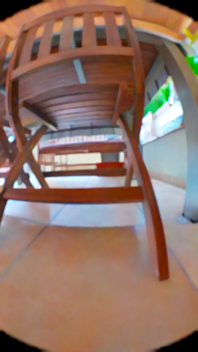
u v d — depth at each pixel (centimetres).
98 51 16.6
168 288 7.7
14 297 5.2
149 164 121.2
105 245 20.9
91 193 21.9
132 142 30.4
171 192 55.4
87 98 32.2
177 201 40.9
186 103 20.7
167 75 32.4
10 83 19.3
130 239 22.3
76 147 119.5
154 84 48.4
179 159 63.4
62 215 36.2
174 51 14.1
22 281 8.8
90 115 48.3
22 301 5.2
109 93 29.4
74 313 5.6
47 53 16.0
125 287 10.0
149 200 18.8
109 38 14.0
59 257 16.7
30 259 14.5
